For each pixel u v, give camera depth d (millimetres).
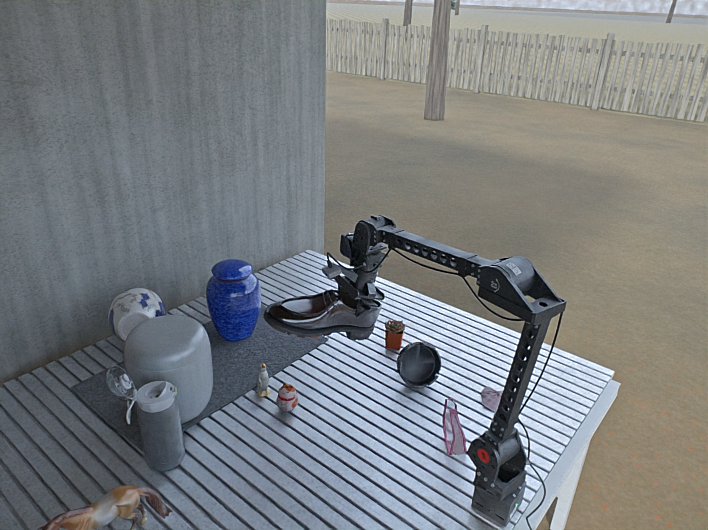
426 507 1213
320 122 2373
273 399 1517
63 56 1480
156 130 1765
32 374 1594
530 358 1028
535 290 1039
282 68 2109
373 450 1361
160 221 1879
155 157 1791
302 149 2334
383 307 1984
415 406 1511
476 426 1448
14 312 1580
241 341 1755
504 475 1204
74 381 1558
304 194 2431
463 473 1303
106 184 1685
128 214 1775
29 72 1426
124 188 1737
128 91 1652
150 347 1289
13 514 1176
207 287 1682
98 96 1586
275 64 2075
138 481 1250
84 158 1607
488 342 1804
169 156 1831
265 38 2001
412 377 1586
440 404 1532
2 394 1499
